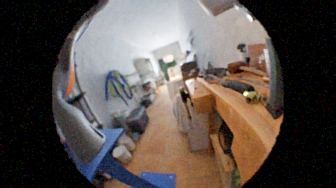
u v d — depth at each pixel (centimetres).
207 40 107.3
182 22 202.6
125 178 29.1
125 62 249.1
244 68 32.1
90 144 19.4
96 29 120.4
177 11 182.0
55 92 8.7
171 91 94.4
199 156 74.1
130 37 263.3
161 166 75.8
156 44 459.2
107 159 26.8
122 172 30.2
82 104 89.9
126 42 271.7
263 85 16.3
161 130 139.7
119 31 191.9
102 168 21.0
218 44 82.0
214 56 106.6
